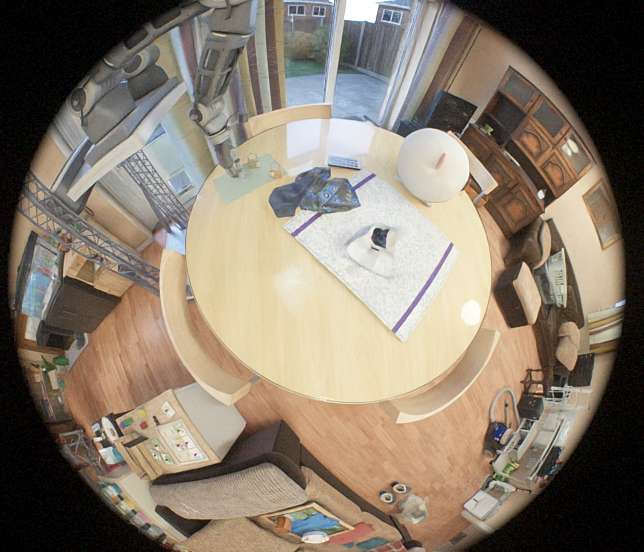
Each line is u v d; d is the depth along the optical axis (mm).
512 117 782
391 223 578
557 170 548
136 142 206
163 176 1059
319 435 1003
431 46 568
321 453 958
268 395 1068
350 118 1465
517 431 823
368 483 866
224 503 323
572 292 827
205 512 273
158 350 1071
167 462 446
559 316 1052
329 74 985
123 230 981
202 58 129
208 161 1053
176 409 572
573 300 813
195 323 1161
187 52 263
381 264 521
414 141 430
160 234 1335
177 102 528
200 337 1138
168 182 1131
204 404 761
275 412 1037
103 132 129
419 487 817
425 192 508
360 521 444
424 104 1393
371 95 2378
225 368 1095
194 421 597
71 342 833
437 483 811
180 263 523
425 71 905
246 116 305
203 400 779
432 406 426
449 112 1066
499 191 1392
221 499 331
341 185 573
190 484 360
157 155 873
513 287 1096
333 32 557
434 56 671
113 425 436
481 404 1062
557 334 995
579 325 717
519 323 1116
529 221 1179
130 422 466
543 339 1104
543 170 735
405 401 484
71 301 579
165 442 492
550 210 993
